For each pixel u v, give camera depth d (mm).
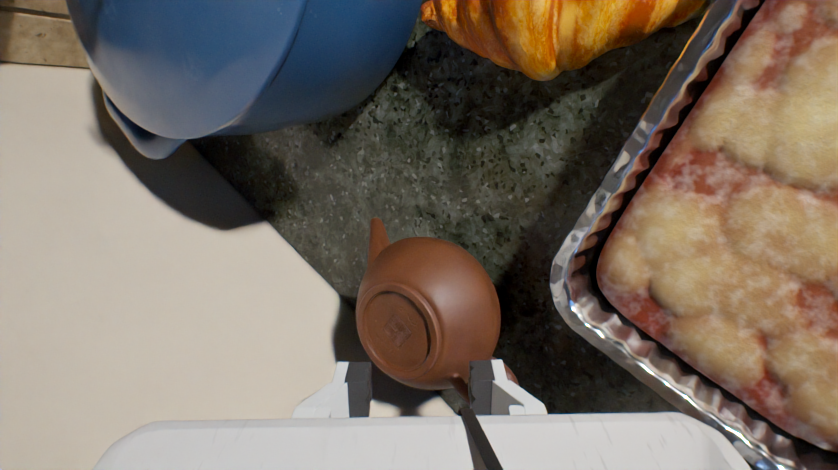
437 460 156
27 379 228
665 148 220
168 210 359
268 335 312
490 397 211
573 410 288
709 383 222
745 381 212
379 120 329
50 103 394
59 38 426
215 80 241
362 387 208
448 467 153
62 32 425
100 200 336
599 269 238
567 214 272
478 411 213
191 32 235
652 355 225
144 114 281
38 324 250
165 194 371
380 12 261
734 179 204
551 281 235
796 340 200
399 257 260
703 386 220
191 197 382
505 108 282
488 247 301
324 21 233
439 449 160
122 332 268
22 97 384
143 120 286
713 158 206
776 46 190
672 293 220
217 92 244
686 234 213
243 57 231
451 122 301
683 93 199
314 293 361
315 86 263
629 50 244
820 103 183
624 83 247
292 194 382
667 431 168
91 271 289
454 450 160
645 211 222
